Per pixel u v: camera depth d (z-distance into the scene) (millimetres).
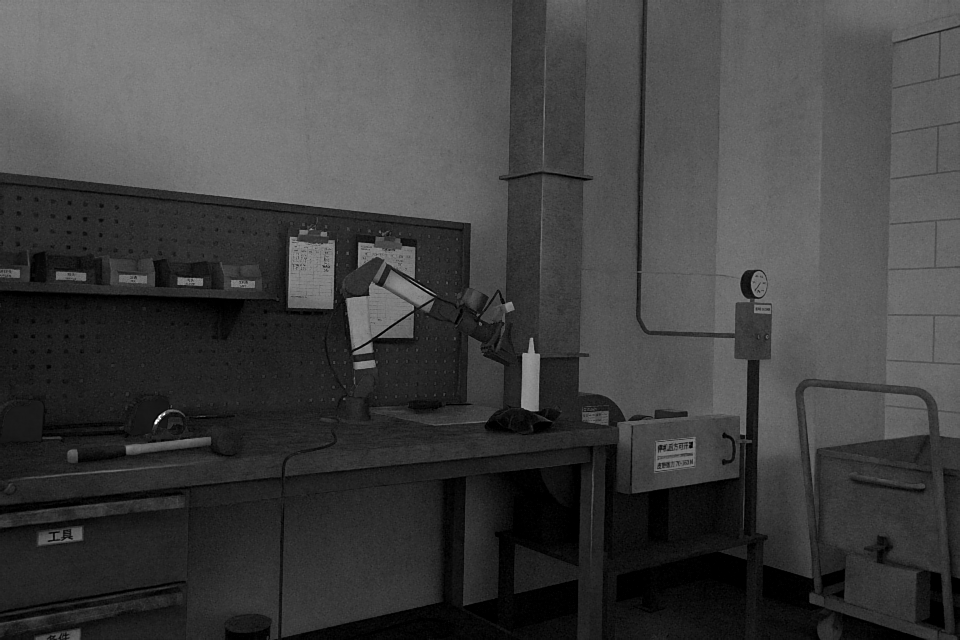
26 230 2056
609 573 2445
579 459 2237
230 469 1626
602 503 2276
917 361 3538
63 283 1935
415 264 2706
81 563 1486
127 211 2197
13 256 2021
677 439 2655
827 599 2892
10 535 1418
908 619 2669
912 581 2661
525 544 2743
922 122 3543
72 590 1477
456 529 2783
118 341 2187
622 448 2559
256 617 2308
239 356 2384
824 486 2963
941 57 3485
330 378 2557
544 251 2698
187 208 2291
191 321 2301
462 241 2844
